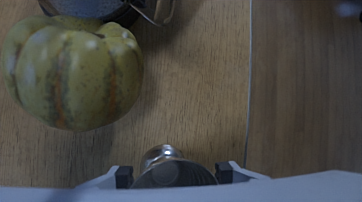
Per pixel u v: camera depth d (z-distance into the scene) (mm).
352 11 1321
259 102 1029
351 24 1302
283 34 1111
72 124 95
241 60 206
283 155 1046
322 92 1159
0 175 141
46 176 151
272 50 1079
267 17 1091
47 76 77
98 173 162
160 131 179
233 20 208
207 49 197
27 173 147
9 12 152
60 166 155
